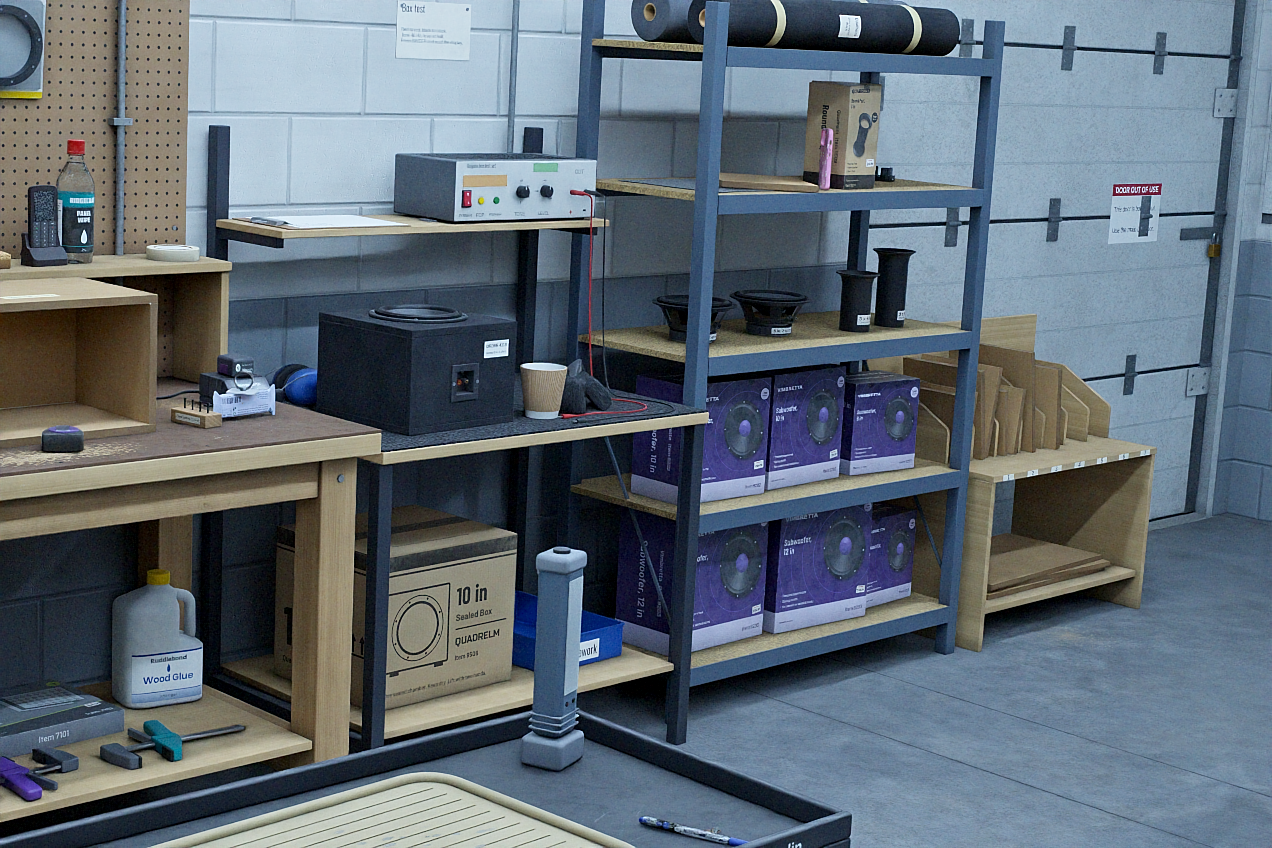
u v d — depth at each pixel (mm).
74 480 3756
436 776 2333
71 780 3986
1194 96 7530
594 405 4958
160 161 4572
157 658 4403
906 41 5540
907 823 4678
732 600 5464
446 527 4844
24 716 4189
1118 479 6582
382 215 4958
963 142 6652
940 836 4611
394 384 4494
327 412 4651
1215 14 7538
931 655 5968
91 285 4107
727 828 2261
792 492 5484
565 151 5408
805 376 5529
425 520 4900
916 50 5605
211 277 4540
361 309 4713
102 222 4500
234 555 4905
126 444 3948
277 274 4859
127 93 4490
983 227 5768
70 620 4631
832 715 5395
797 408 5527
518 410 4843
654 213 5665
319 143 4880
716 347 5268
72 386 4234
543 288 5433
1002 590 6173
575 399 4811
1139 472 6527
